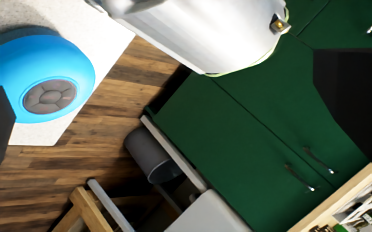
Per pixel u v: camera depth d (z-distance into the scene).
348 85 0.086
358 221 1.757
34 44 0.324
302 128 1.526
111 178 2.365
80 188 2.251
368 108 0.081
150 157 2.013
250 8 0.234
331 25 1.497
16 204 2.103
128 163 2.336
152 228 2.724
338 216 1.523
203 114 1.795
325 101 0.099
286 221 1.529
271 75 1.620
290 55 1.581
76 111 0.450
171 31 0.223
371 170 1.354
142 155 2.043
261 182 1.603
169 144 1.944
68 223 2.321
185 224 1.816
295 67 1.564
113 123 2.005
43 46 0.325
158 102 2.045
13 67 0.315
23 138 0.441
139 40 1.689
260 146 1.620
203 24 0.222
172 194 2.653
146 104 2.021
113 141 2.113
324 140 1.474
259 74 1.652
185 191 2.594
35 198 2.146
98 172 2.255
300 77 1.549
